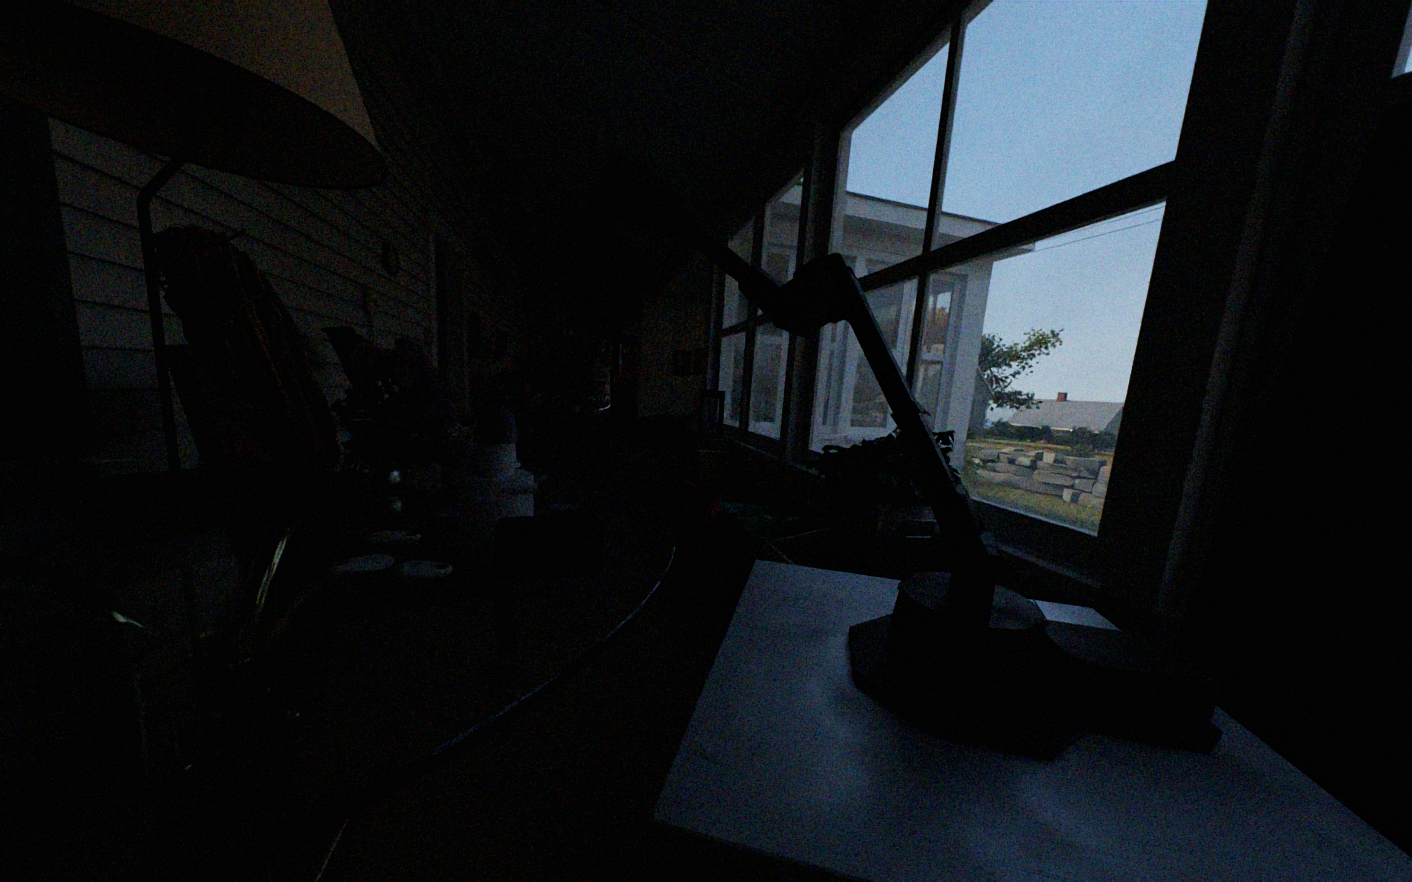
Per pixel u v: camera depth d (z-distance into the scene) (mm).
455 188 4178
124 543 476
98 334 1150
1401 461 546
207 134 658
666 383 7660
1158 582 804
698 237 526
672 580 2253
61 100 556
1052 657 429
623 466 5264
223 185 1531
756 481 2832
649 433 7268
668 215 538
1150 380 821
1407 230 581
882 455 1200
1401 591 526
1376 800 510
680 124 2749
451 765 1101
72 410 1048
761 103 2364
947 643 403
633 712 1321
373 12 2484
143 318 1274
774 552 1301
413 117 3147
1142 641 440
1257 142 696
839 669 454
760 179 2834
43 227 984
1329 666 560
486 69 2828
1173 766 356
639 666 1539
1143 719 391
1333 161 676
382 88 2693
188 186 1406
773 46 1998
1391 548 538
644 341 7449
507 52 2605
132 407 1245
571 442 6993
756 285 466
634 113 2787
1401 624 521
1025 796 319
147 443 1291
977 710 392
